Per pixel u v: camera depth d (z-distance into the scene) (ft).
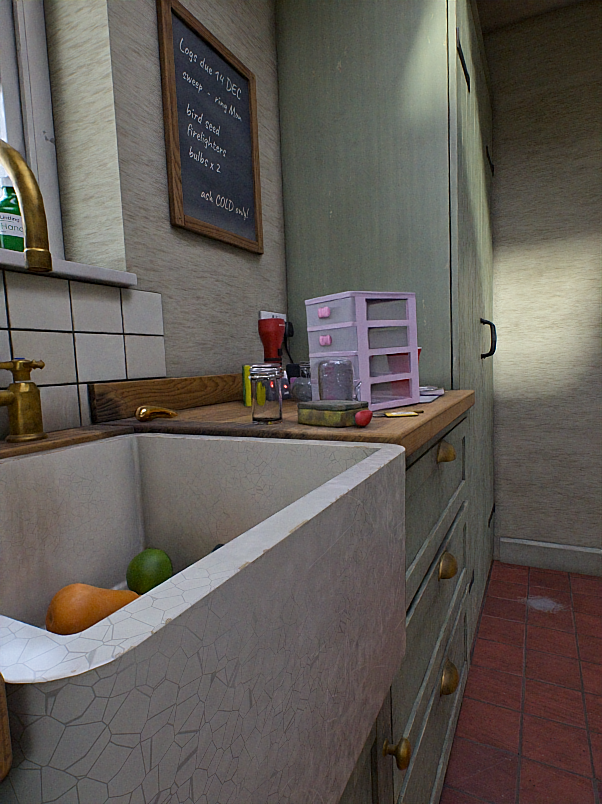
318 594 1.100
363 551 1.381
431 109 4.043
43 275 2.465
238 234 4.022
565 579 6.701
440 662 3.061
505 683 4.641
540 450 6.967
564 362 6.714
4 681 0.508
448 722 3.489
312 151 4.567
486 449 6.258
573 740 3.931
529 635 5.414
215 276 3.793
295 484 2.036
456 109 3.962
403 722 2.330
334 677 1.199
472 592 5.014
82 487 2.166
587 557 6.781
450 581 3.542
